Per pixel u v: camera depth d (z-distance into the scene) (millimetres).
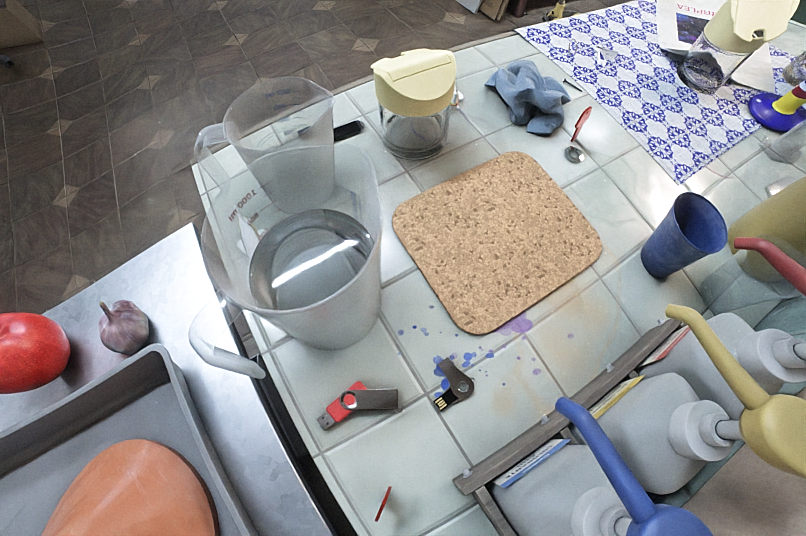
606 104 481
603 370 340
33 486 284
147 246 1377
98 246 1384
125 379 305
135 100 1753
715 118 481
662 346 286
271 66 1786
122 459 271
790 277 159
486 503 247
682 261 324
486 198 410
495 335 357
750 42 420
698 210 327
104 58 1944
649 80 511
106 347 314
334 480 306
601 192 420
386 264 386
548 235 392
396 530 288
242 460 302
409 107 355
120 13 2156
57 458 293
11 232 1426
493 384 339
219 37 1946
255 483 294
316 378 342
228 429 313
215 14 2072
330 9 2008
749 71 527
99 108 1751
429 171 431
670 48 517
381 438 321
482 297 367
